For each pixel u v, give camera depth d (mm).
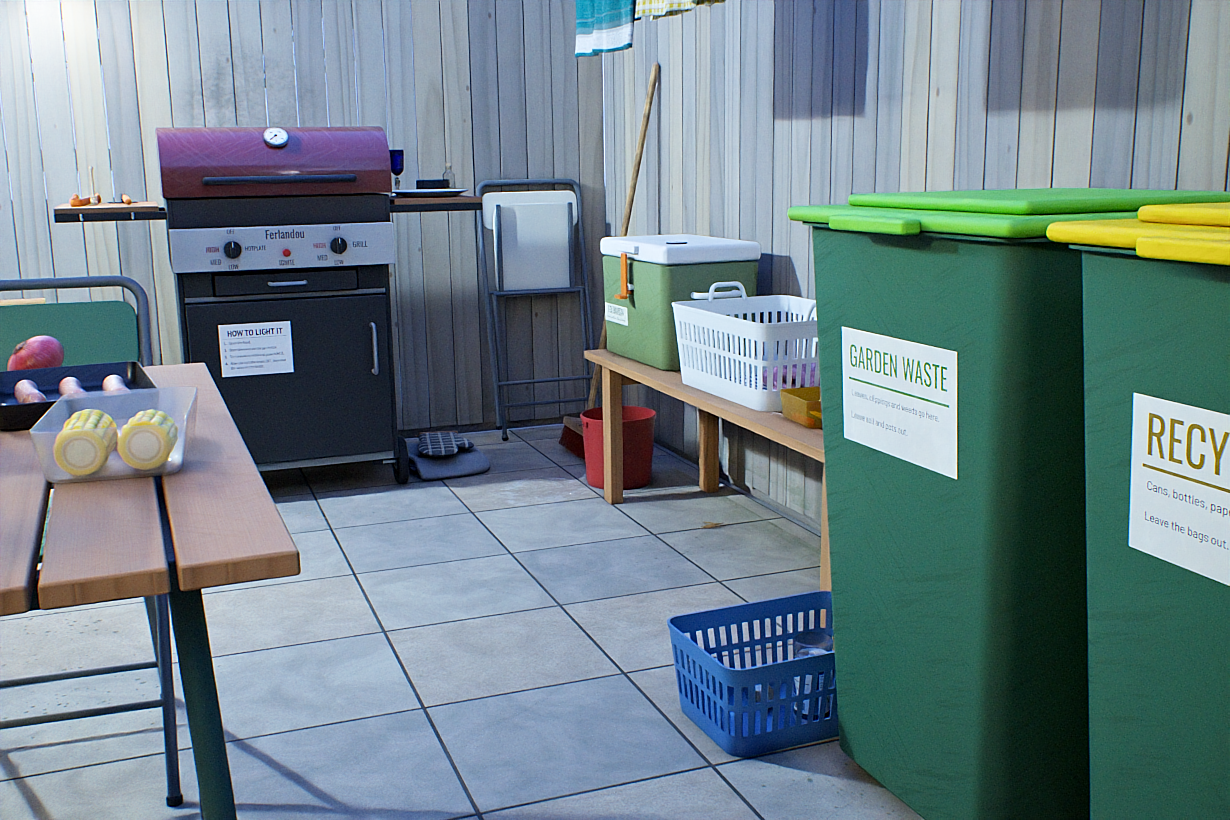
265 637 2582
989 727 1606
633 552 3099
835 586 1917
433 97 4202
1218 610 1200
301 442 3583
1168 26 1986
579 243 4492
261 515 958
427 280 4315
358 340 3587
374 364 3573
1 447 1204
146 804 1913
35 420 1282
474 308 4395
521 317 4465
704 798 1905
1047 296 1454
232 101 3973
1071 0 2186
